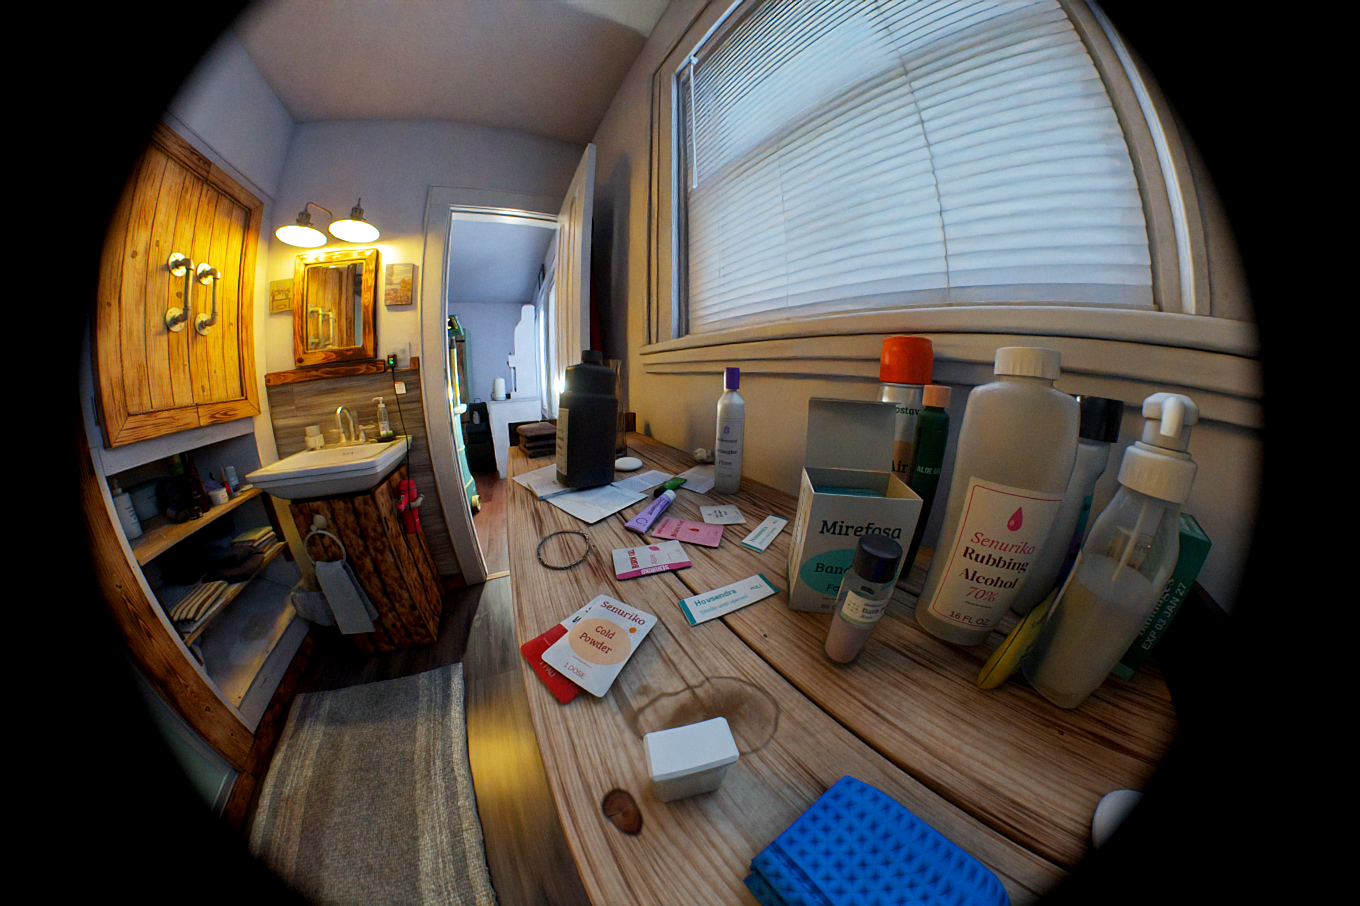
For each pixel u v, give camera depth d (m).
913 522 0.137
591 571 0.225
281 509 0.597
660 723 0.101
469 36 0.392
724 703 0.111
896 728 0.077
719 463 0.387
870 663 0.120
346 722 0.360
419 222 0.857
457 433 1.969
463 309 3.906
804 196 0.329
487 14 0.334
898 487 0.167
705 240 0.533
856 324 0.273
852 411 0.194
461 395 3.704
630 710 0.108
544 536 0.274
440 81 0.533
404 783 0.290
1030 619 0.065
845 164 0.261
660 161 0.585
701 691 0.120
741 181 0.420
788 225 0.364
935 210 0.193
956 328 0.185
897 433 0.211
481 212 1.030
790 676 0.124
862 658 0.125
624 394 0.965
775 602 0.186
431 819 0.234
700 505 0.357
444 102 0.646
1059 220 0.093
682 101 0.493
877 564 0.108
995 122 0.101
